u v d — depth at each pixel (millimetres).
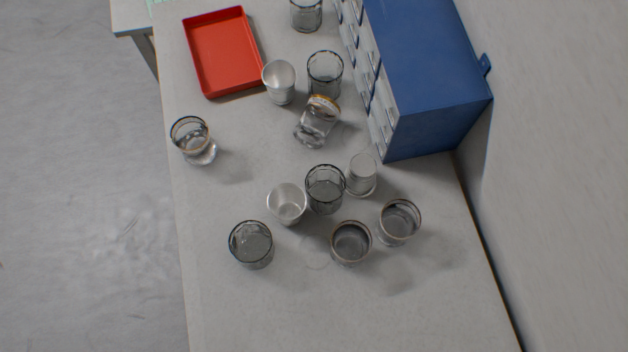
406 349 819
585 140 571
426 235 898
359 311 842
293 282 859
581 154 584
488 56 761
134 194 1863
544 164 667
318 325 831
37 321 1677
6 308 1692
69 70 2078
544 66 621
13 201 1844
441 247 889
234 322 831
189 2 1103
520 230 774
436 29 820
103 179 1885
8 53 2106
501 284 890
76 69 2081
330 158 956
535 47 632
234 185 930
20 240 1786
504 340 828
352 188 899
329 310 842
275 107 999
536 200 707
